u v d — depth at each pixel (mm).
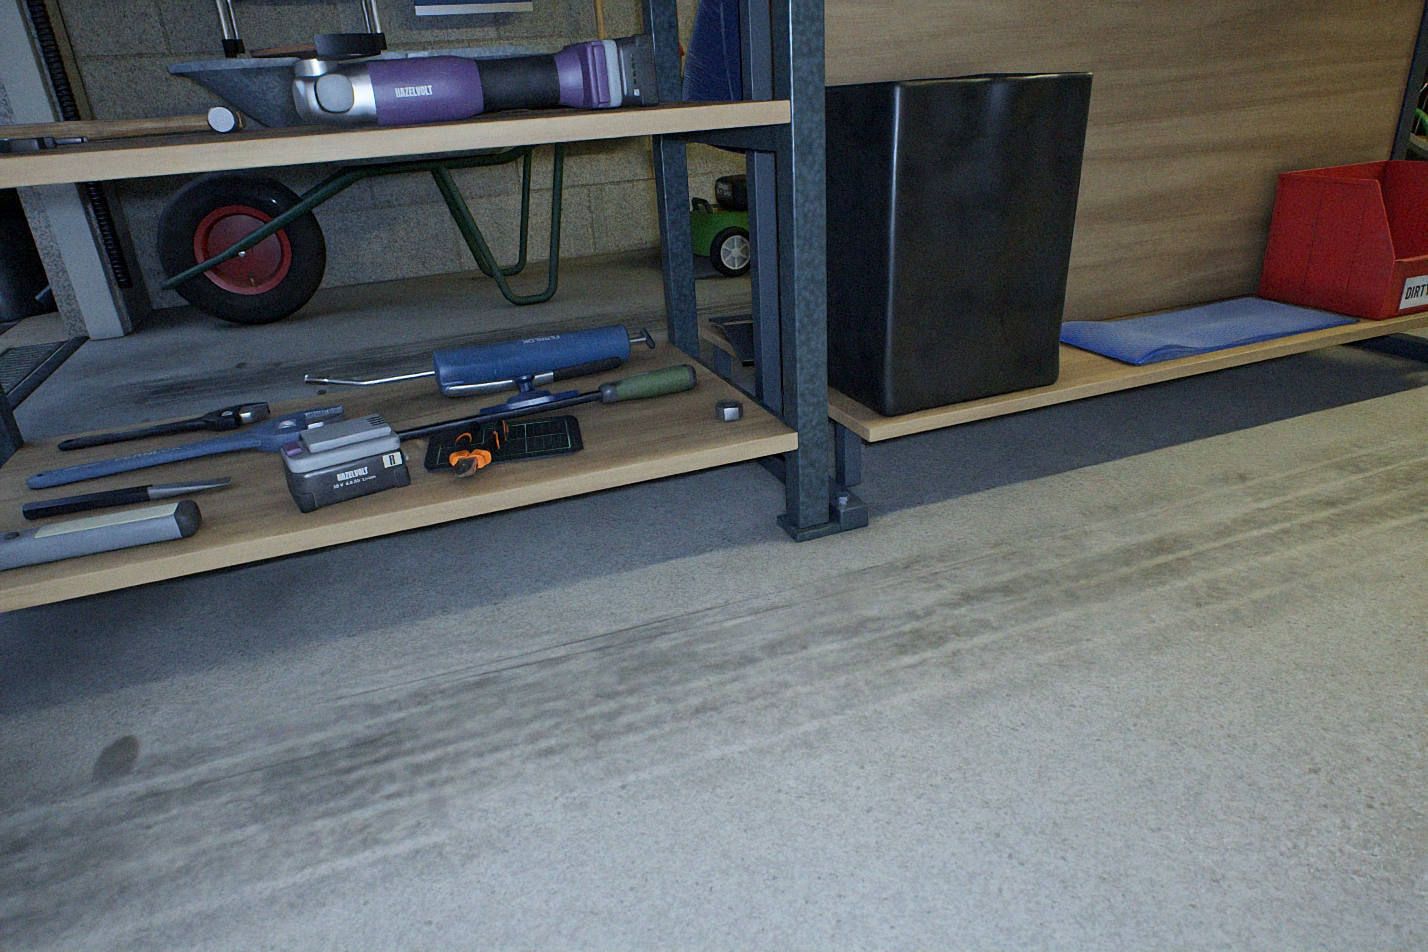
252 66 1966
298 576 1104
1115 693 810
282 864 685
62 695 904
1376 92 1505
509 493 959
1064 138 1060
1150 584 972
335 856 689
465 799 736
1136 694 807
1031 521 1121
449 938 616
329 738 818
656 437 1073
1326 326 1350
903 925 604
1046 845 658
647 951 597
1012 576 1004
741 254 2595
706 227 2666
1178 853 644
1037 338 1162
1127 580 982
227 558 878
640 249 3152
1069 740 757
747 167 1183
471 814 721
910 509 1171
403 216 2845
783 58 915
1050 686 824
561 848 683
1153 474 1224
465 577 1076
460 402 1240
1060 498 1175
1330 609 909
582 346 1322
